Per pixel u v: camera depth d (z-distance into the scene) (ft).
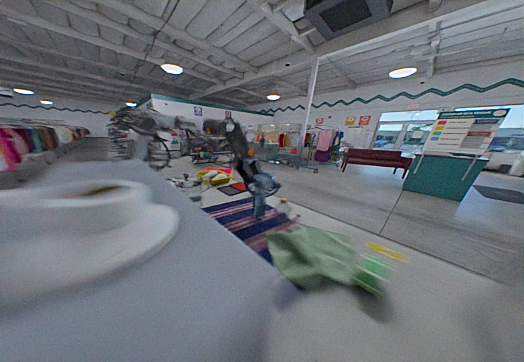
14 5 12.519
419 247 4.506
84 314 0.205
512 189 10.566
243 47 16.563
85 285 0.243
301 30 13.204
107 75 27.374
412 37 13.162
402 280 0.969
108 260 0.259
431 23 10.383
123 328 0.192
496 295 0.706
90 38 16.057
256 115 33.644
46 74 28.561
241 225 1.477
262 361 0.327
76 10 12.167
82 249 0.260
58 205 0.252
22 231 0.363
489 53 13.742
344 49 13.816
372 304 0.822
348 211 6.565
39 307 0.211
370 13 9.352
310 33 13.895
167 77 26.448
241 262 0.297
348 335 0.689
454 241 4.833
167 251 0.318
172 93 35.844
